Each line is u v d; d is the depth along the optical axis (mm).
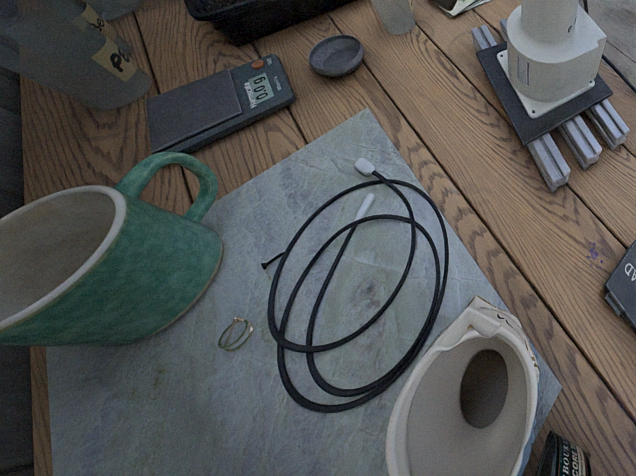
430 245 305
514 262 316
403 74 440
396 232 311
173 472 202
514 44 348
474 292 289
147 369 228
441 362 180
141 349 234
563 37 346
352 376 242
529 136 364
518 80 381
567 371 265
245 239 287
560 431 242
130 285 208
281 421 223
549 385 257
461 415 189
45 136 317
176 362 232
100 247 193
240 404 225
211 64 401
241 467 207
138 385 223
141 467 201
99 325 203
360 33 476
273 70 389
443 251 307
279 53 428
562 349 274
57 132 321
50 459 199
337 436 222
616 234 346
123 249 203
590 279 313
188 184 311
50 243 215
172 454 206
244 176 323
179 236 240
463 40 503
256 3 403
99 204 224
